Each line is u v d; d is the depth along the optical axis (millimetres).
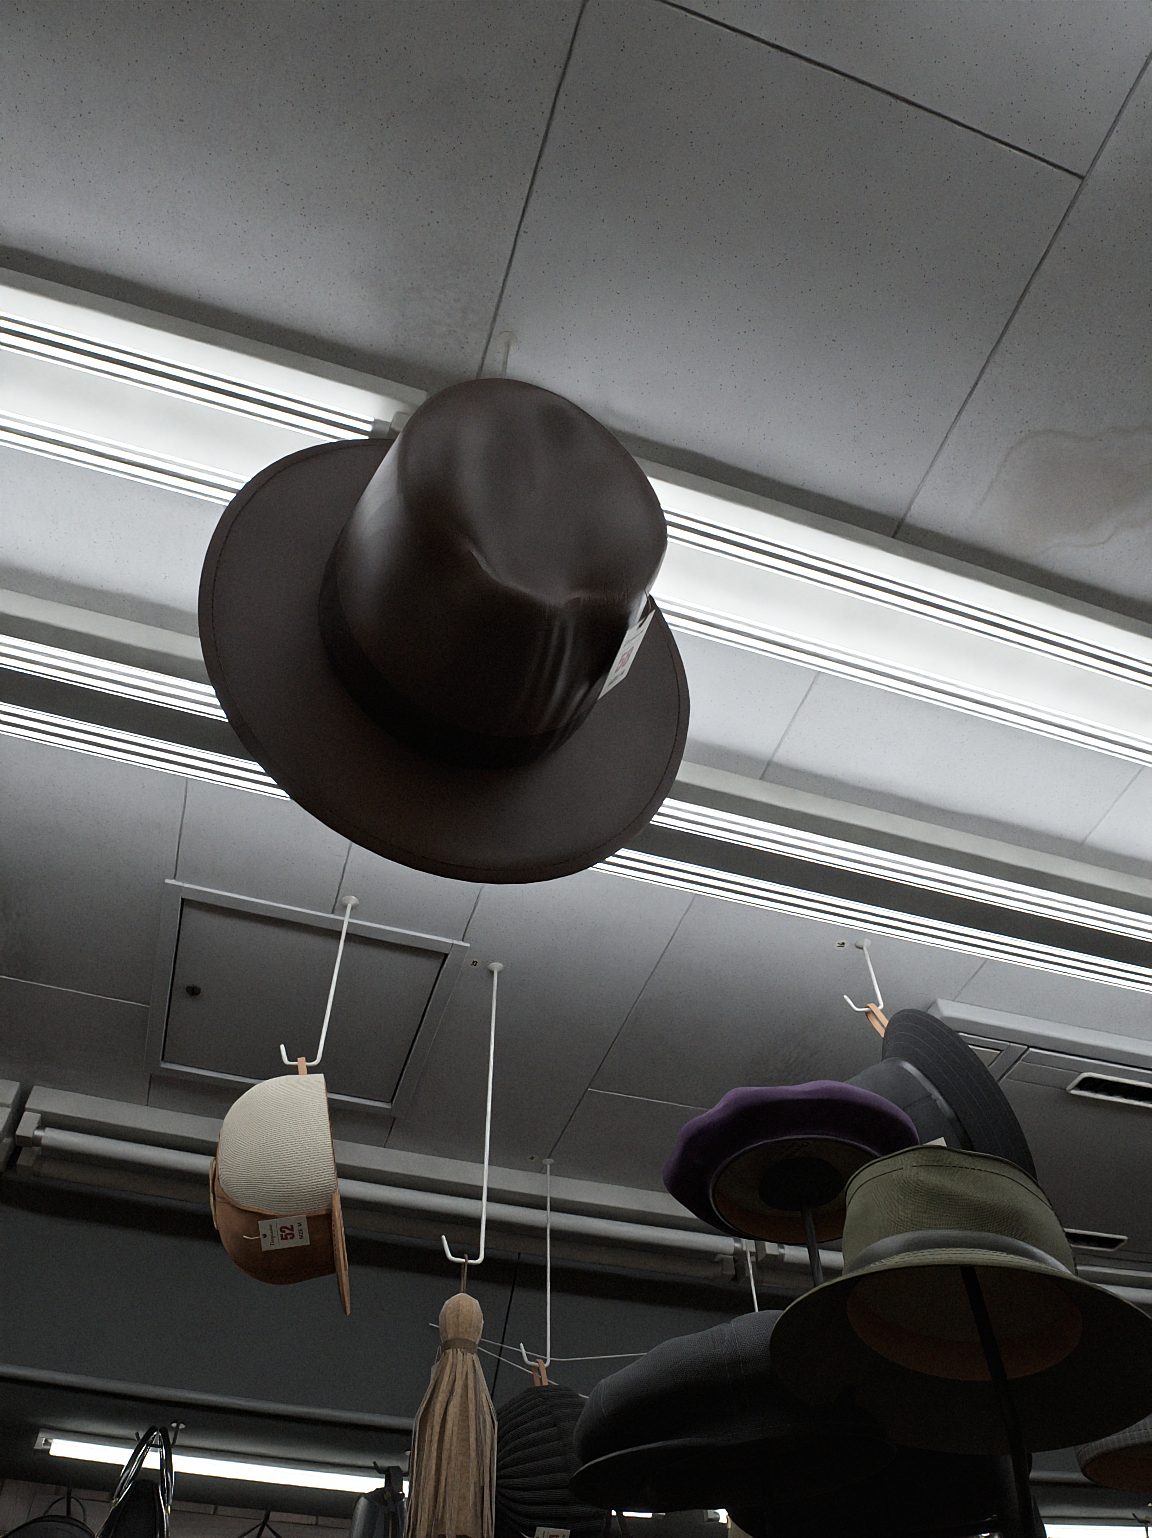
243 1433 1794
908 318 970
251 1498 1936
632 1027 1594
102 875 1381
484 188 896
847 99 858
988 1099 1159
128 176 881
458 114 860
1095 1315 691
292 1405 1784
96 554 1099
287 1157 1021
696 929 1466
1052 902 1338
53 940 1456
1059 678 1171
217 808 1314
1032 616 1121
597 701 627
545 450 571
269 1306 1809
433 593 492
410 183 892
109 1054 1614
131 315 924
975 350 989
